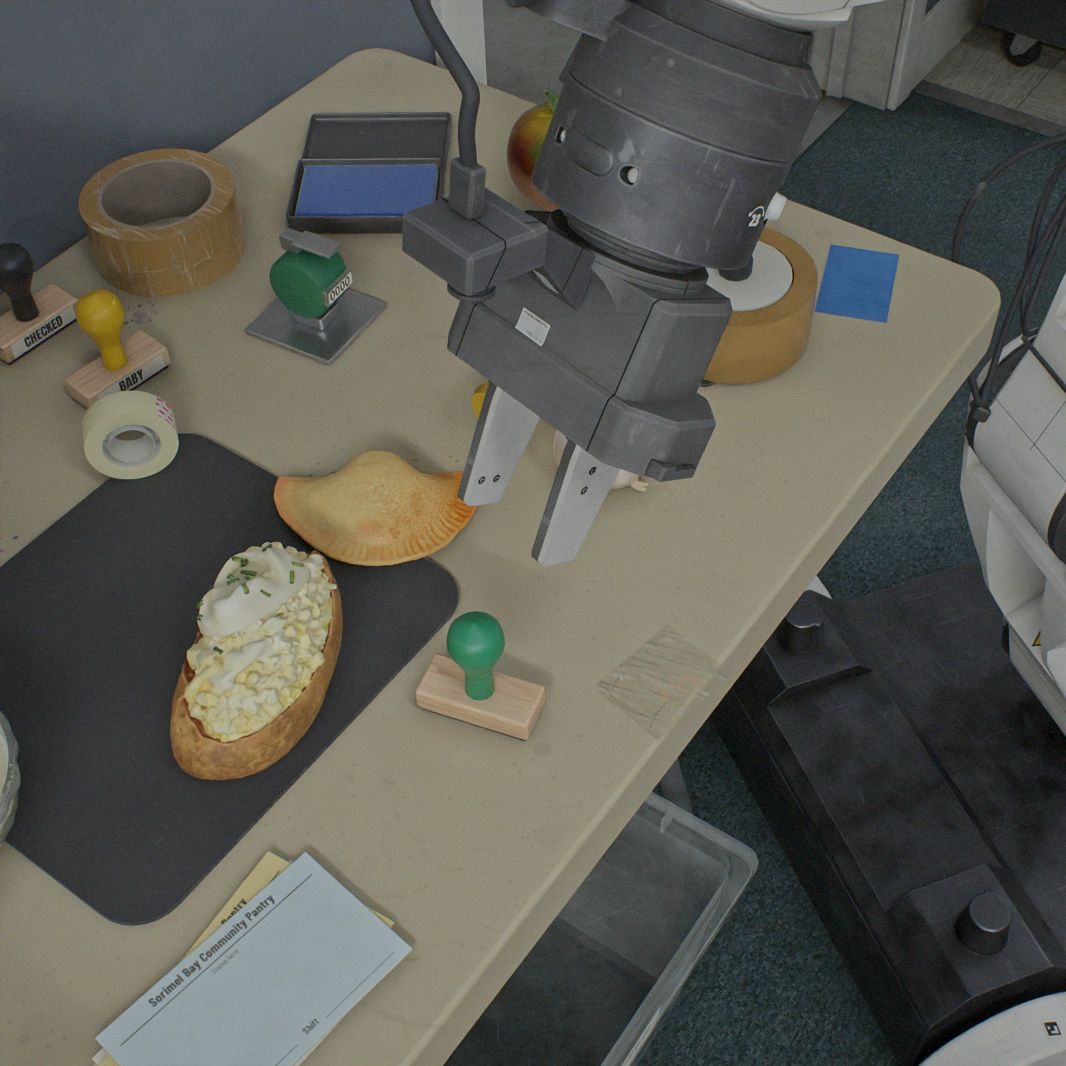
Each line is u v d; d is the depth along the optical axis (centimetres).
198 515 87.8
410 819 74.1
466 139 47.2
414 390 95.1
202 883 72.1
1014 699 151.0
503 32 272.9
